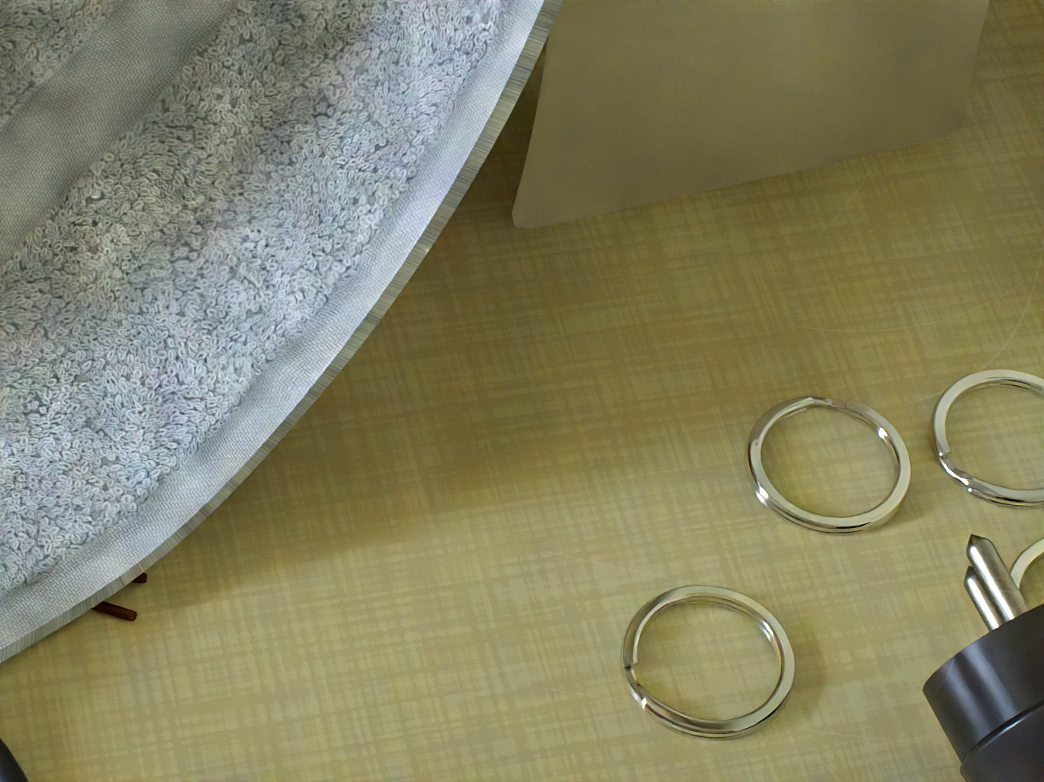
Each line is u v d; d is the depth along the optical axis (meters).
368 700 0.516
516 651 0.525
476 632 0.526
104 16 0.522
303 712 0.514
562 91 0.552
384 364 0.560
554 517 0.542
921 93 0.589
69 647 0.518
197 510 0.522
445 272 0.574
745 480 0.550
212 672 0.517
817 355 0.569
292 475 0.543
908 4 0.565
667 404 0.559
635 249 0.581
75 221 0.530
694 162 0.582
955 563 0.543
